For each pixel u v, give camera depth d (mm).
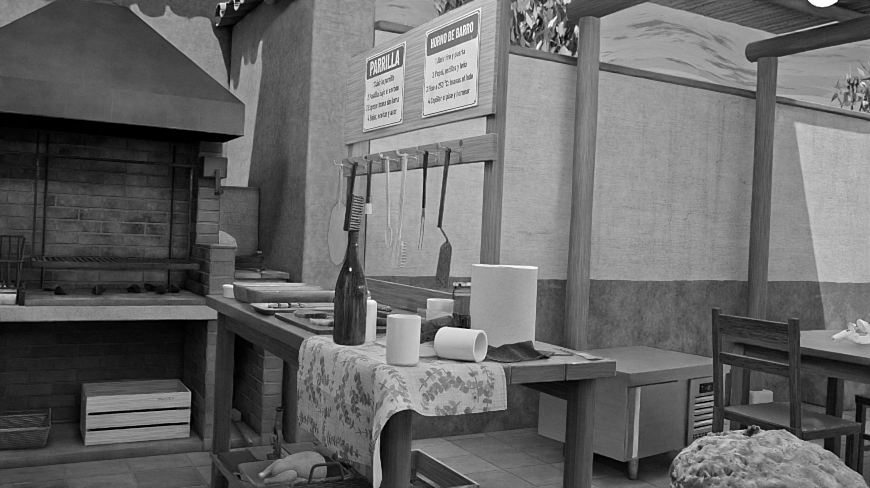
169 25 5337
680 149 5231
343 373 1718
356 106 3202
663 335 5206
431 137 4313
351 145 3275
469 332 1706
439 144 2376
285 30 4387
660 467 3987
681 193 5247
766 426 3147
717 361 3312
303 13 4112
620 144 4974
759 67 5403
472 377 1638
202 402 3934
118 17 3844
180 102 3754
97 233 4183
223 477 3007
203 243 4185
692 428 3926
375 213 4163
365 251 4143
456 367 1639
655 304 5162
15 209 3987
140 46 3809
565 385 1935
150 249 4314
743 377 3596
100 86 3583
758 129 5393
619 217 4988
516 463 3952
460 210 4417
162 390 4221
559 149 4741
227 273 3927
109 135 4267
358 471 2717
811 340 3525
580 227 4595
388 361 1626
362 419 1647
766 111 5363
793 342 2973
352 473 2851
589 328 4896
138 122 3665
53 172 4067
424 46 2676
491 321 1954
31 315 3485
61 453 3597
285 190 4278
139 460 3713
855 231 6191
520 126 4597
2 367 3978
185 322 4400
